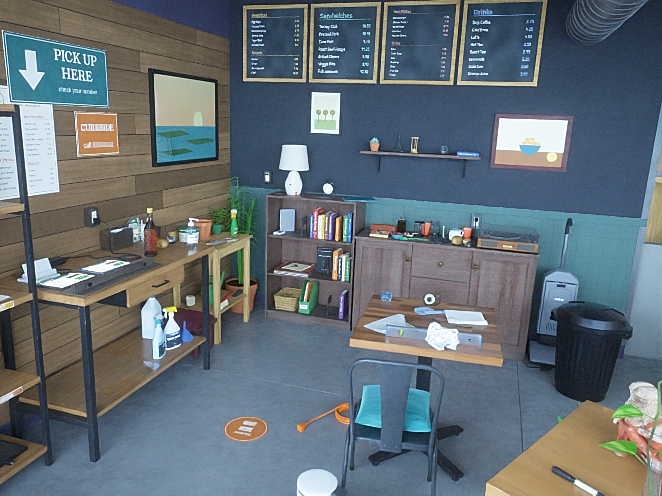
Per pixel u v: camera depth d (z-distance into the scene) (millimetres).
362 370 3827
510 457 2887
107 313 3519
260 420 3140
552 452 1401
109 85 3315
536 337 4389
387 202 4526
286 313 4672
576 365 3458
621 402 3525
